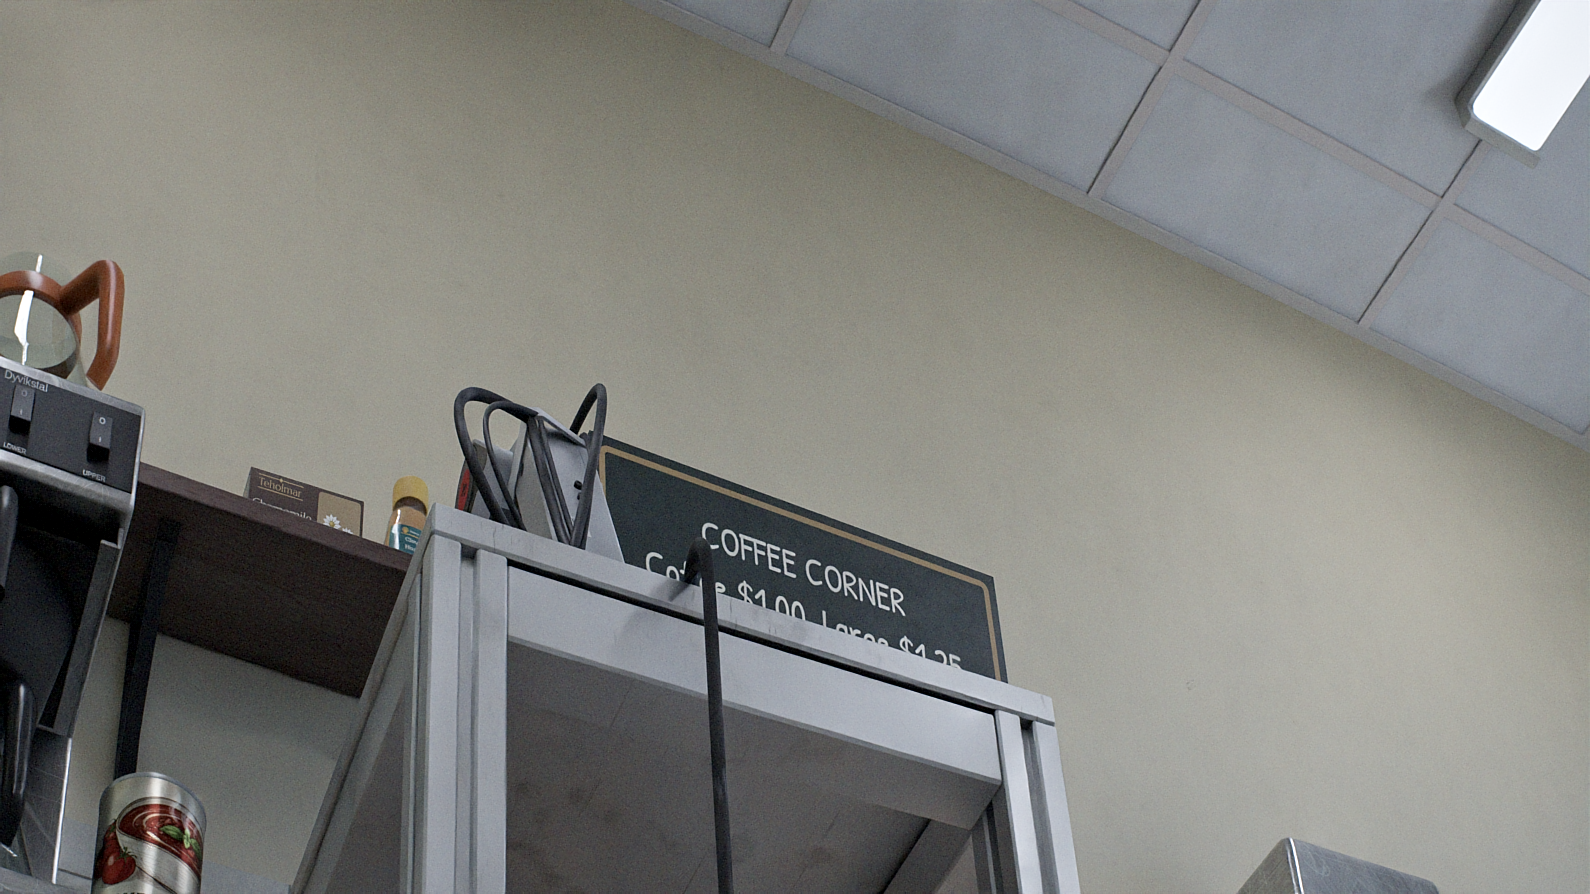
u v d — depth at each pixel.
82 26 2.672
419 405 2.633
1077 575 3.091
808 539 2.840
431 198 2.831
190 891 1.436
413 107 2.905
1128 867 2.833
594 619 1.050
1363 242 3.700
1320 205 3.640
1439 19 3.415
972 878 1.172
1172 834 2.909
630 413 2.809
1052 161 3.533
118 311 1.787
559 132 3.028
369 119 2.849
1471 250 3.733
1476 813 3.284
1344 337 3.813
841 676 1.108
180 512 2.162
